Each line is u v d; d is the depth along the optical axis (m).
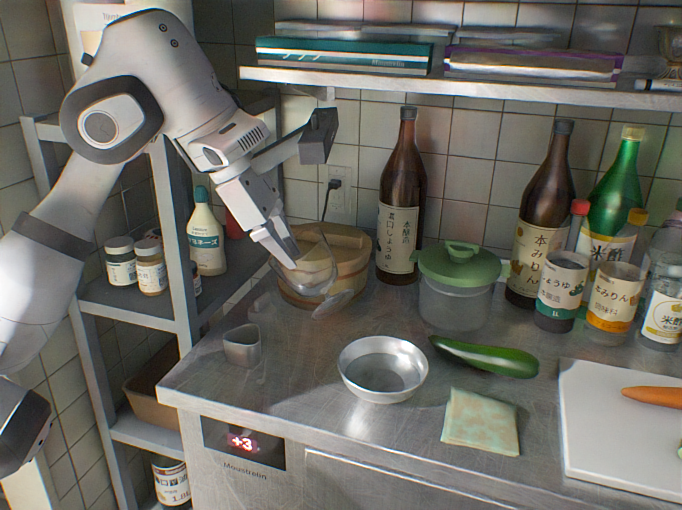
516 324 1.099
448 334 1.063
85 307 1.110
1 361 0.659
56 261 0.647
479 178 1.185
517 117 1.106
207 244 1.164
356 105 1.205
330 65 0.953
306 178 1.325
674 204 1.079
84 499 1.291
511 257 1.148
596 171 1.102
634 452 0.777
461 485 0.782
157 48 0.558
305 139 0.578
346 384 0.870
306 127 0.612
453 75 0.895
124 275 1.129
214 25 1.234
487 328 1.084
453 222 1.249
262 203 0.660
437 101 1.144
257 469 0.992
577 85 0.838
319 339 1.041
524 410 0.876
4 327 0.634
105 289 1.144
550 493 0.735
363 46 0.919
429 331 1.071
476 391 0.915
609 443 0.792
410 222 1.156
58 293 0.650
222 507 1.081
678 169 1.050
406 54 0.903
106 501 1.373
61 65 1.027
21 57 0.944
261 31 1.204
